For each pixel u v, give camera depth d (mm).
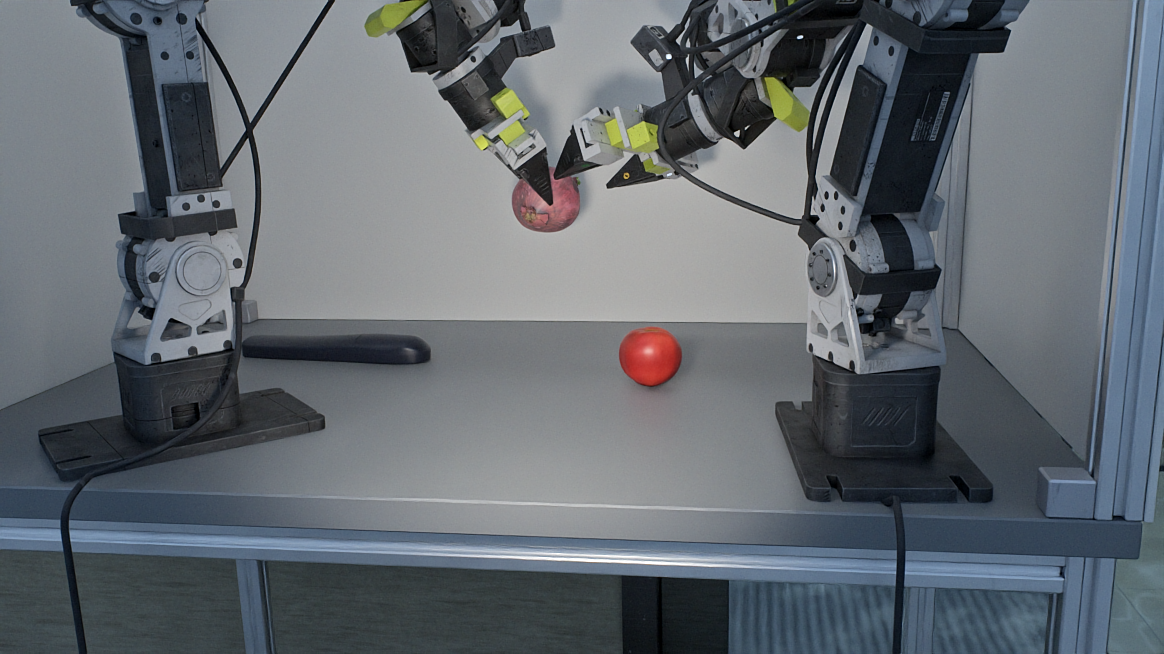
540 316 1310
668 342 973
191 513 751
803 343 1163
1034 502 696
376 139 1285
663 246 1268
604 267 1284
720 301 1275
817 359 789
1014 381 968
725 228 1253
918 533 681
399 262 1318
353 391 1004
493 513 719
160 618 1596
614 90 1232
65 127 1056
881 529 684
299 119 1292
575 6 1216
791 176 1228
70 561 723
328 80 1276
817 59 862
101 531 785
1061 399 828
